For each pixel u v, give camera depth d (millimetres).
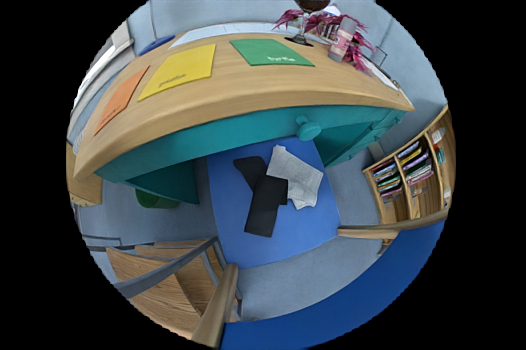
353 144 478
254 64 99
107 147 56
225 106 88
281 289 501
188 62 101
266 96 91
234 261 264
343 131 499
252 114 138
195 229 627
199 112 84
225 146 180
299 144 426
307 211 338
